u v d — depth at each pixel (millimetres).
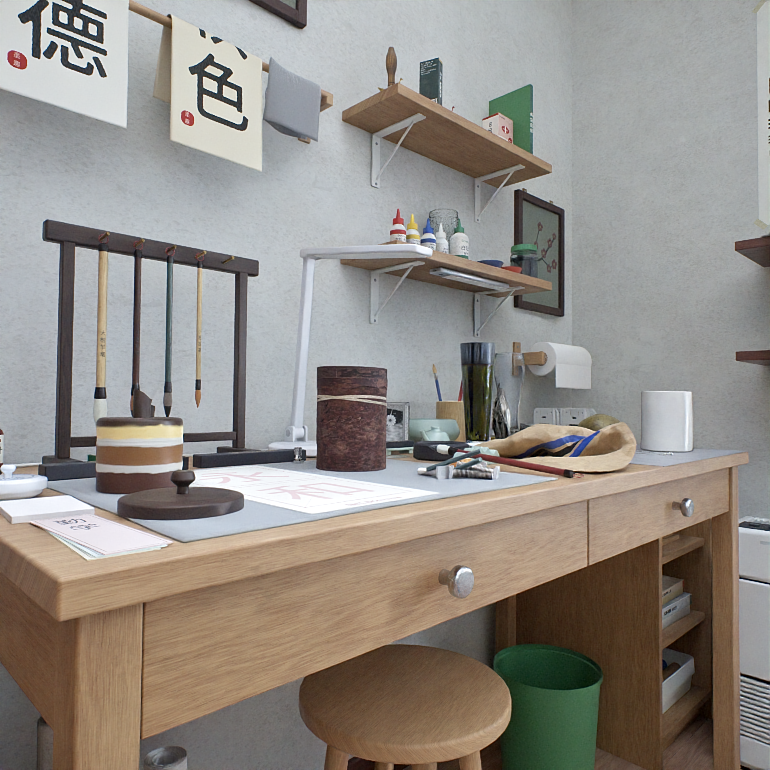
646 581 1400
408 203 1439
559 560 741
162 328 1011
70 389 814
